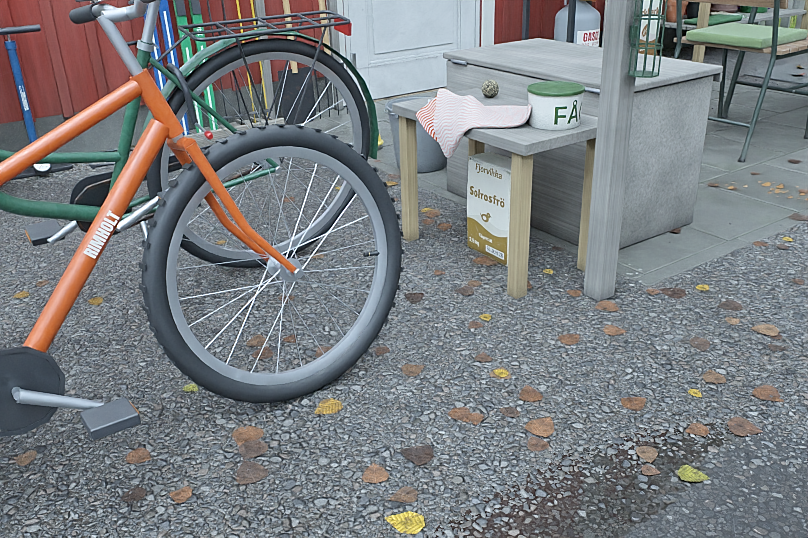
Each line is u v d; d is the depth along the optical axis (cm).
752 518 134.1
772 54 304.1
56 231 206.2
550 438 156.0
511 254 208.3
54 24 330.7
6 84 329.2
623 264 230.9
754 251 235.8
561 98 198.0
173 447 157.1
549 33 497.0
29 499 144.2
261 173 213.8
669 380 173.6
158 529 136.1
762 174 301.8
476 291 216.9
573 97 198.7
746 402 165.1
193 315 209.0
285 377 168.5
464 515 136.9
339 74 218.9
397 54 438.9
